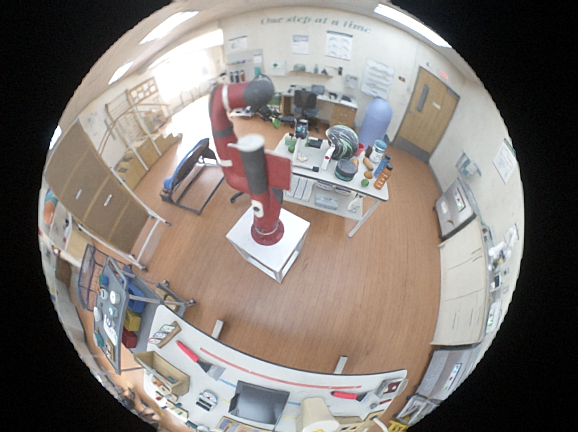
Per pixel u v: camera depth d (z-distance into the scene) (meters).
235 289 1.325
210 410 0.249
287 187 0.559
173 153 2.539
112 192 0.868
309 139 1.149
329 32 1.033
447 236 1.314
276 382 0.415
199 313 1.181
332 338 1.070
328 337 1.079
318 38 1.225
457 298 0.712
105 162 2.235
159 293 1.047
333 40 1.178
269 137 2.554
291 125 2.691
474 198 0.871
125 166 1.932
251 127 2.802
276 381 0.418
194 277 1.365
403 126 2.091
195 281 1.344
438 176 2.001
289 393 0.364
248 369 0.450
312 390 0.380
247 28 1.151
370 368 0.828
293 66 1.923
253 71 2.149
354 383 0.372
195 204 1.826
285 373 0.443
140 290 0.802
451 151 1.456
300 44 1.435
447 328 0.632
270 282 1.363
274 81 2.319
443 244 1.322
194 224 1.677
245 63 1.978
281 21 0.972
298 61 1.798
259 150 0.416
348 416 0.223
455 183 1.153
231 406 0.274
